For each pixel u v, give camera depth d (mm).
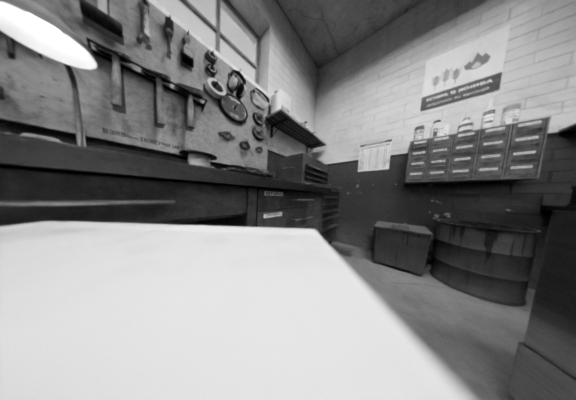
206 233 138
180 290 56
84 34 531
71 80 485
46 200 176
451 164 1021
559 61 861
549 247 343
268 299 53
